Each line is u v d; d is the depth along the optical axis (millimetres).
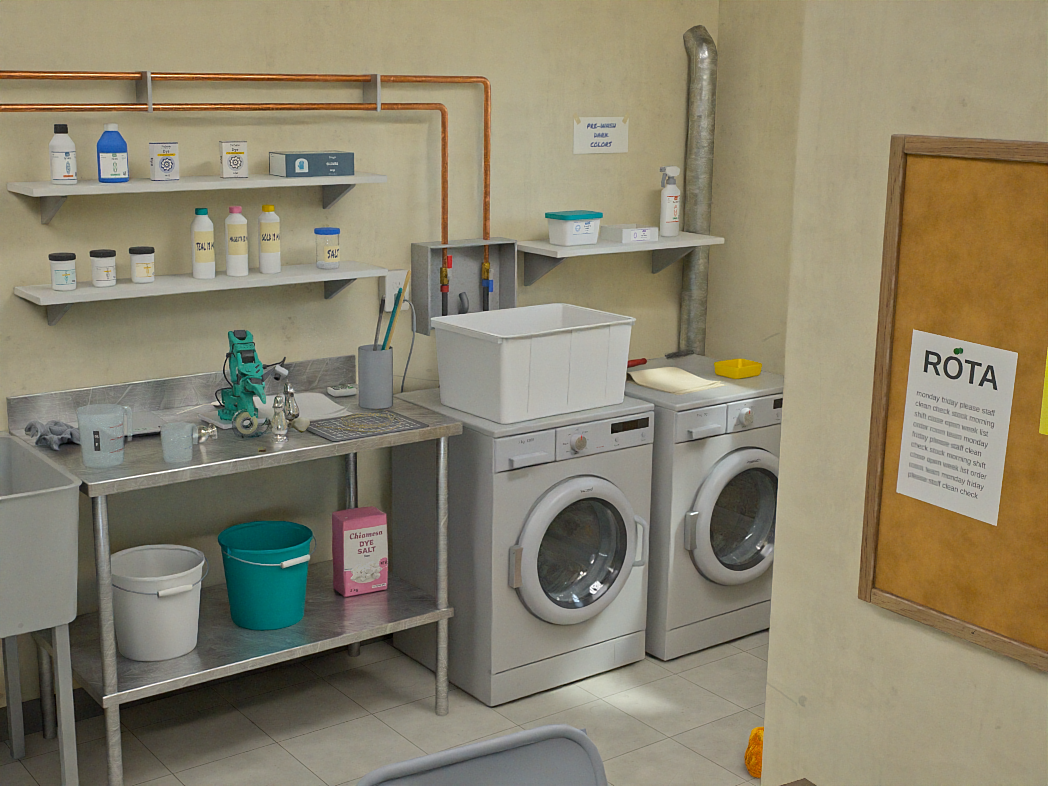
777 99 4769
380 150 4221
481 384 3992
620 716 4060
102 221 3749
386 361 3962
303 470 4272
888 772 1852
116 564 3681
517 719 4031
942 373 1682
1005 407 1618
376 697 4159
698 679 4315
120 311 3827
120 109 3638
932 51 1656
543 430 3994
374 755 3808
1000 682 1691
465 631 4131
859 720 1882
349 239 4215
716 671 4375
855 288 1794
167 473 3350
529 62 4489
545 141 4588
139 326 3868
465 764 2163
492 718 4035
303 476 4276
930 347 1692
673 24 4823
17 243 3625
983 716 1718
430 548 4231
